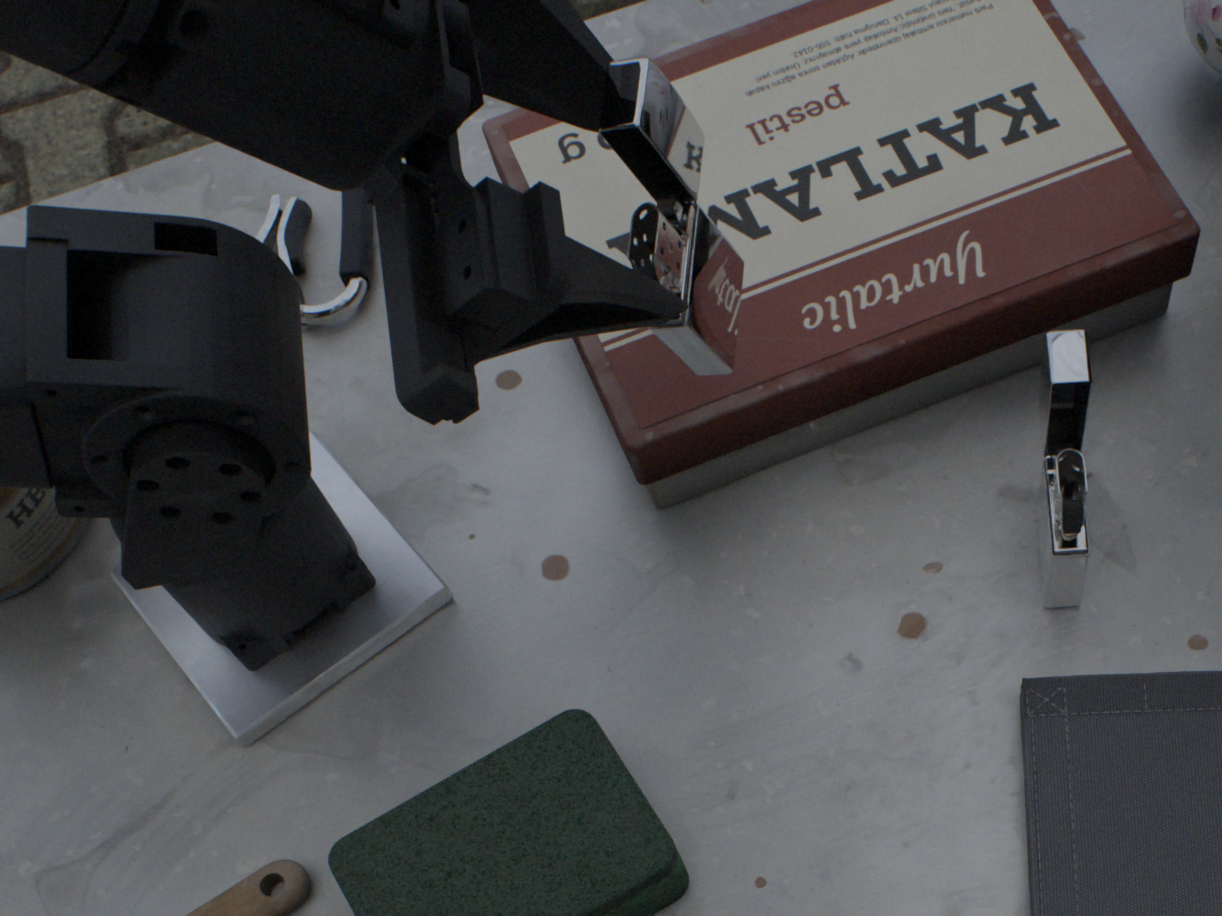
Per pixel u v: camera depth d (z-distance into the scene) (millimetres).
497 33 394
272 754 514
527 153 531
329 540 498
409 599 520
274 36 310
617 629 520
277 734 517
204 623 502
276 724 516
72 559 545
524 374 556
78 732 523
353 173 347
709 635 517
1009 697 502
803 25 541
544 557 531
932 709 502
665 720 508
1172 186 508
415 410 348
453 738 512
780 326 501
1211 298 546
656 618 520
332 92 325
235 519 430
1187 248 507
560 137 533
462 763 508
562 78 409
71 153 1730
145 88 315
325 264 579
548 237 344
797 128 526
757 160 523
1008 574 516
